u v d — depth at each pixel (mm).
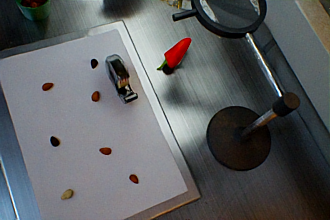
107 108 645
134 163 616
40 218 555
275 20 644
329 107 589
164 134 648
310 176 693
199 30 778
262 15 557
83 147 610
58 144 599
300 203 668
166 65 729
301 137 723
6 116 607
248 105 728
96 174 597
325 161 712
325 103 594
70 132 616
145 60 724
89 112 636
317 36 562
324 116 607
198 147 673
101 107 644
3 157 580
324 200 679
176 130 678
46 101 629
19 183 569
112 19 747
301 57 612
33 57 657
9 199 577
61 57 667
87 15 739
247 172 672
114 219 575
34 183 573
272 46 762
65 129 616
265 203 655
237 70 756
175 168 626
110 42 700
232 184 657
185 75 728
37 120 613
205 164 662
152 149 632
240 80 748
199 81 729
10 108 612
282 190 671
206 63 749
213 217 627
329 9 584
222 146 662
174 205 602
